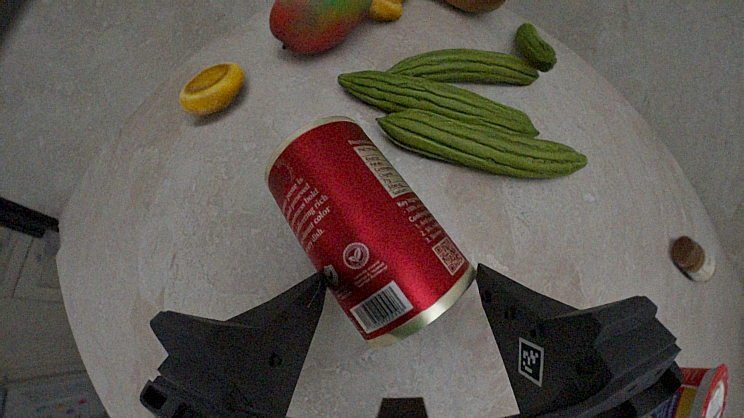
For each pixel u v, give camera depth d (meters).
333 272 0.111
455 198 0.188
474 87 0.230
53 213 0.164
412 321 0.094
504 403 0.131
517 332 0.074
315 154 0.119
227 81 0.192
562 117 0.222
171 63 0.244
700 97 0.124
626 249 0.169
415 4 0.295
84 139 0.179
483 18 0.289
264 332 0.070
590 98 0.240
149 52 0.202
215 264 0.169
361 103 0.219
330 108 0.218
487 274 0.101
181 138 0.212
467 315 0.158
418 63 0.201
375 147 0.138
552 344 0.053
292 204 0.121
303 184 0.117
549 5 0.249
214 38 0.275
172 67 0.250
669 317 0.135
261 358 0.066
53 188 0.154
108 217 0.180
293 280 0.167
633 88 0.227
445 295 0.097
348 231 0.107
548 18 0.269
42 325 0.218
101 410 0.471
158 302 0.154
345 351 0.150
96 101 0.171
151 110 0.232
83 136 0.175
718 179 0.141
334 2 0.169
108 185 0.195
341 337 0.154
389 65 0.239
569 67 0.261
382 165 0.127
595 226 0.178
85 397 0.366
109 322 0.140
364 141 0.133
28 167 0.105
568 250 0.172
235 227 0.180
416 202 0.123
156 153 0.207
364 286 0.102
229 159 0.201
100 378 0.113
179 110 0.227
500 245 0.175
